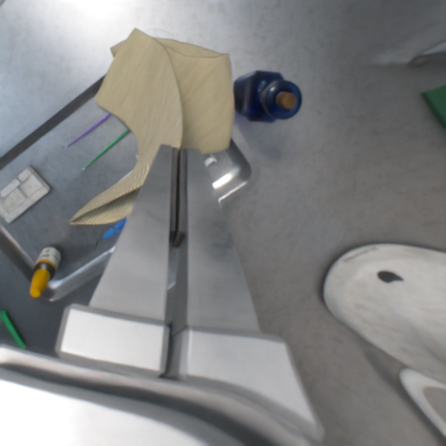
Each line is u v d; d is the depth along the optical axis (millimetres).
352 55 242
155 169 98
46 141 284
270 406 56
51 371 62
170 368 68
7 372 51
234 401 58
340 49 242
